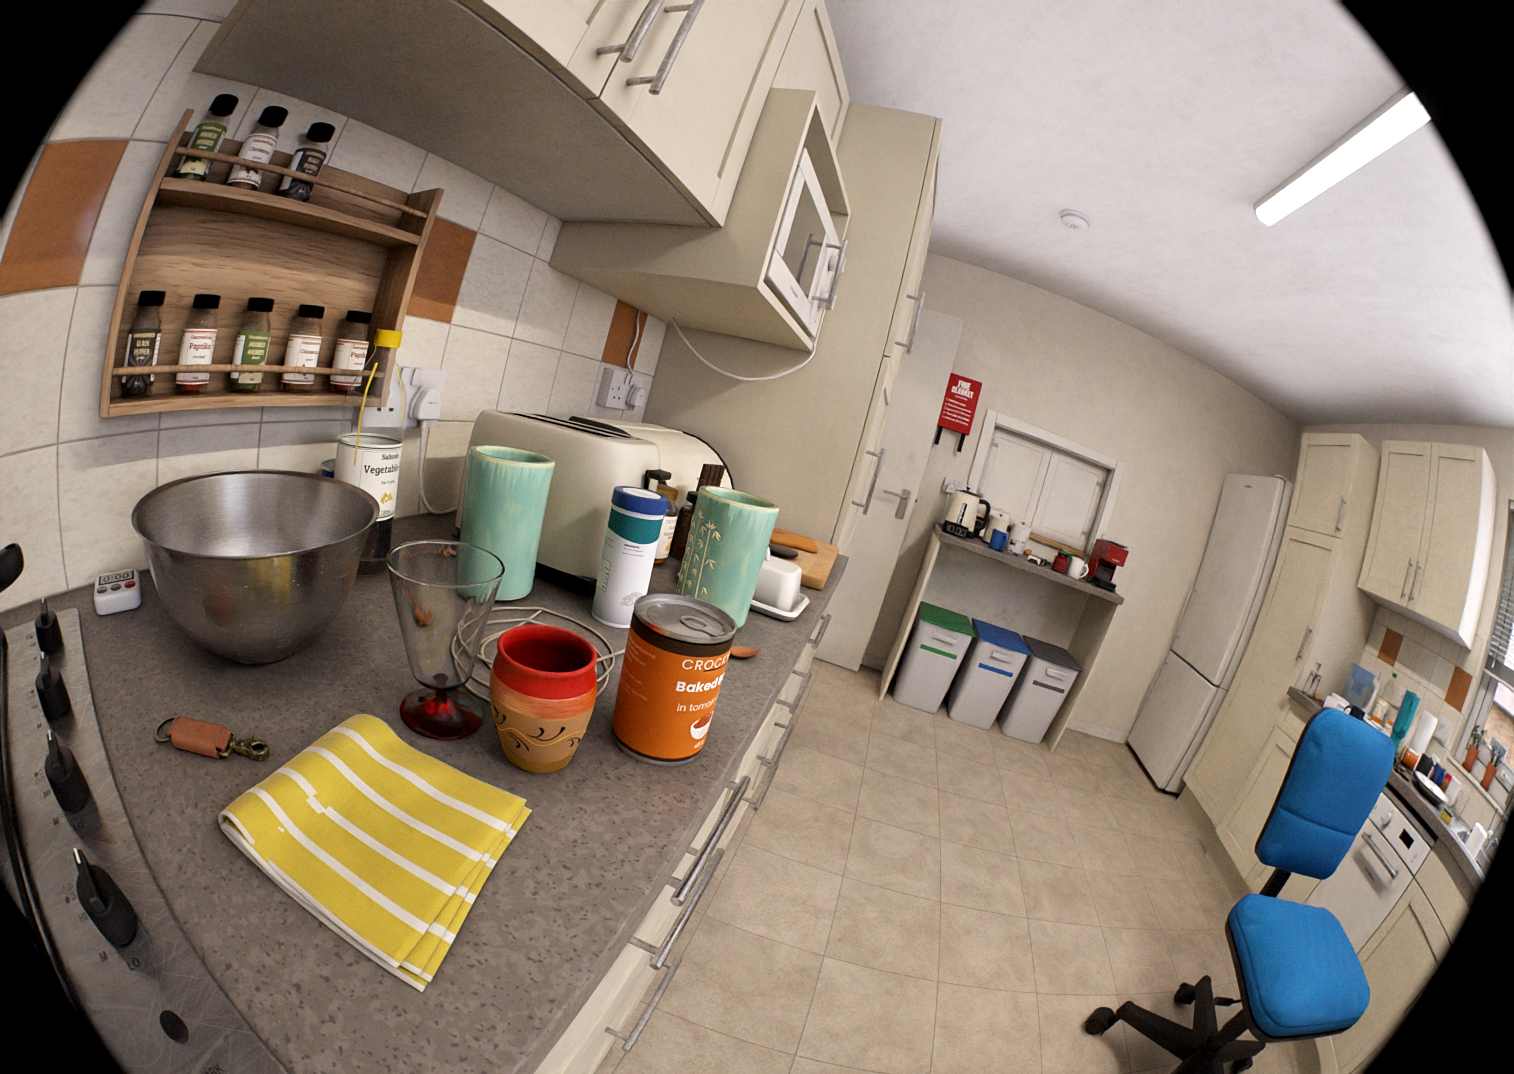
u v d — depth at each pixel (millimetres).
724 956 1005
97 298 128
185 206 188
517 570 547
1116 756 2420
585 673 311
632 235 762
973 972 1005
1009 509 2729
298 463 490
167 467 296
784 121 656
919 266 1519
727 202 695
